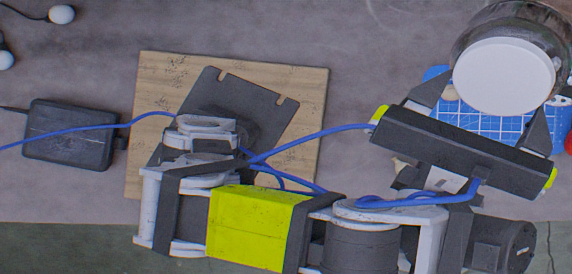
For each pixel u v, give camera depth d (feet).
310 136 2.475
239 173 2.472
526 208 3.612
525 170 1.993
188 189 2.205
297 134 3.567
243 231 2.156
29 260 6.171
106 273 6.171
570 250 6.171
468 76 2.565
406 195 2.345
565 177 3.612
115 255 6.171
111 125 3.500
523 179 2.004
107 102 3.612
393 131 2.021
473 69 2.554
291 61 3.612
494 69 2.543
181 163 2.399
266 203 2.138
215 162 2.388
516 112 2.584
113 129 3.516
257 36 3.612
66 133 3.513
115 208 3.612
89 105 3.612
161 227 2.224
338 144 3.612
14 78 3.612
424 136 2.009
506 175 2.009
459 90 2.588
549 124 3.599
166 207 2.219
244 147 3.377
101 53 3.612
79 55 3.612
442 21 3.612
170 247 2.208
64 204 3.612
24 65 3.612
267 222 2.135
